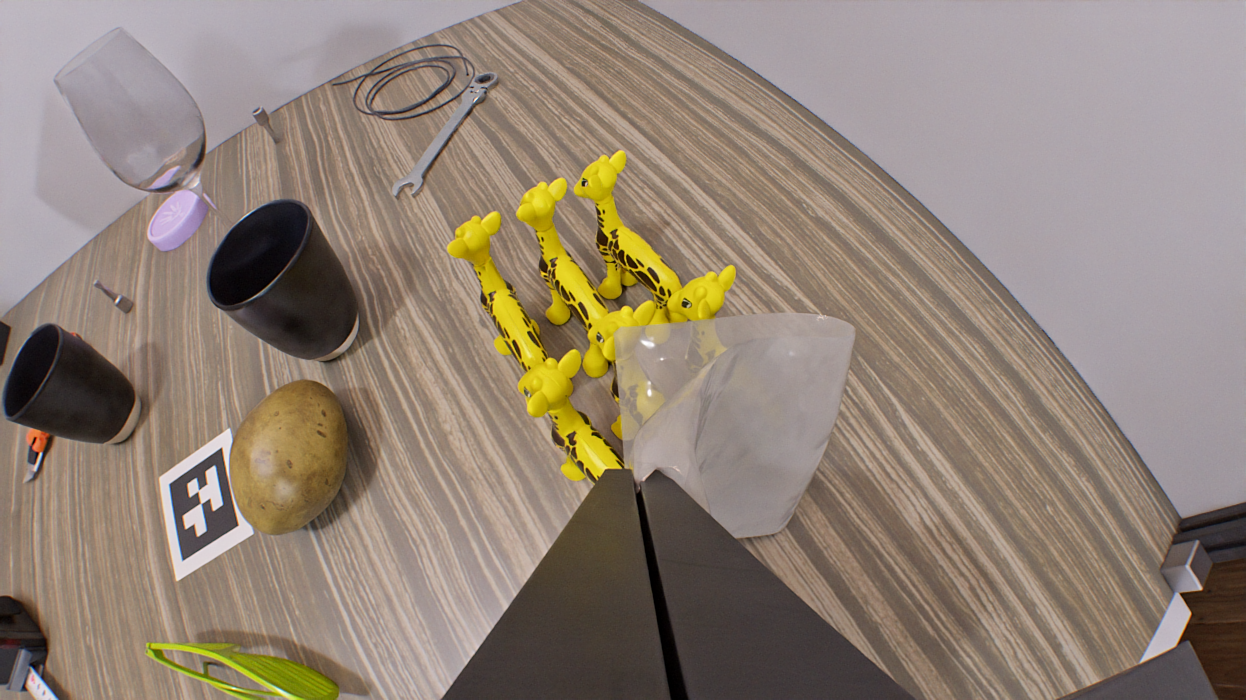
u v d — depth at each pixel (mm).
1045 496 259
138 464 267
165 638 209
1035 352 311
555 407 212
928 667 217
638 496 112
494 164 398
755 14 415
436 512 265
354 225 371
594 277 340
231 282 249
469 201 378
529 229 362
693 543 70
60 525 235
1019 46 226
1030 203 282
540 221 252
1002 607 229
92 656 192
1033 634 218
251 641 218
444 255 352
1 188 270
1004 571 239
